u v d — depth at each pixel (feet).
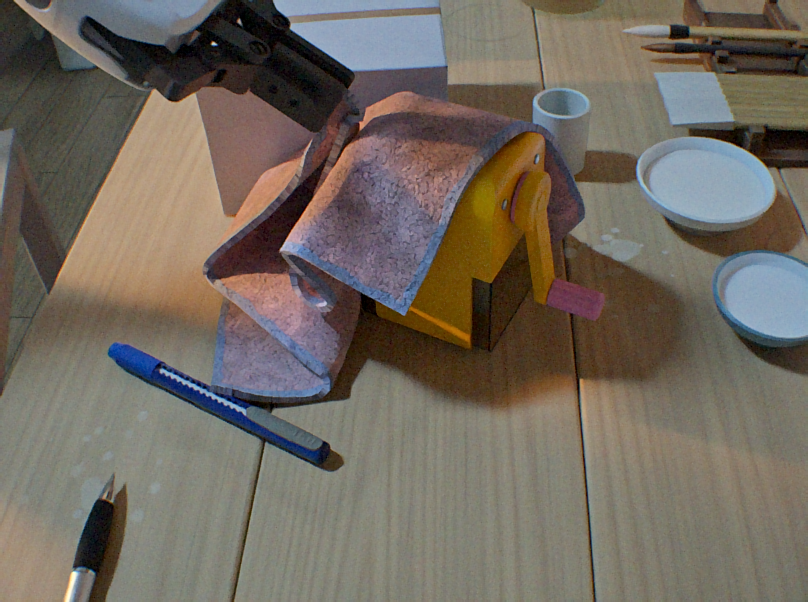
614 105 2.078
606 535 1.245
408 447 1.387
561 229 1.589
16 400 1.504
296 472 1.364
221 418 1.452
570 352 1.512
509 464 1.350
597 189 1.840
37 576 1.242
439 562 1.233
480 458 1.362
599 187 1.844
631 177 1.864
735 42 2.240
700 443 1.350
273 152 1.734
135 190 1.944
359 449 1.390
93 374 1.541
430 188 1.291
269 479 1.357
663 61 2.226
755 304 1.493
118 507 1.330
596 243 1.714
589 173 1.882
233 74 1.270
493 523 1.275
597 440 1.371
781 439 1.340
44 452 1.416
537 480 1.325
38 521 1.315
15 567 1.254
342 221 1.315
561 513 1.278
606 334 1.536
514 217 1.339
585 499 1.296
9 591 1.224
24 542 1.287
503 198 1.292
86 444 1.425
